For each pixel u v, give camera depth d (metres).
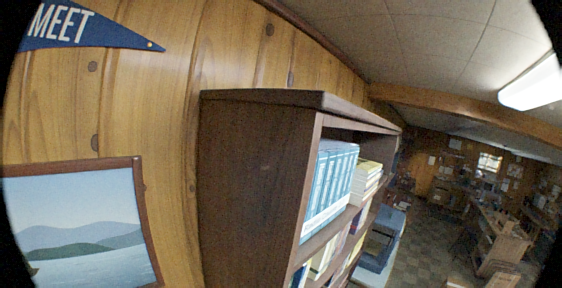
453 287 1.156
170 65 0.340
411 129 5.338
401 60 0.747
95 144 0.249
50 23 0.096
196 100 0.413
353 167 0.501
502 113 0.687
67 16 0.122
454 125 2.390
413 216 3.925
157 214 0.382
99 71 0.224
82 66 0.192
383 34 0.560
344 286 1.120
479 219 2.299
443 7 0.282
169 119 0.371
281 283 0.275
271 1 0.459
